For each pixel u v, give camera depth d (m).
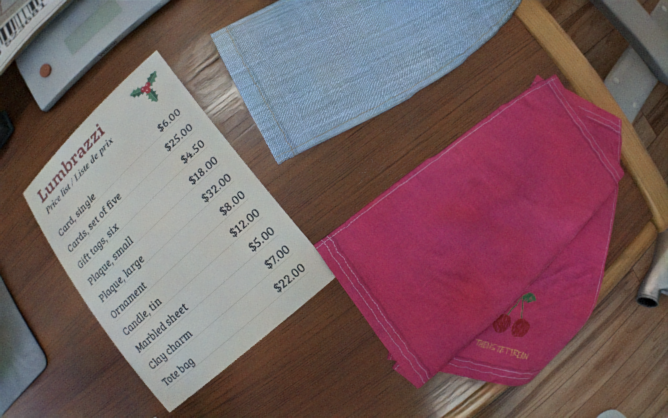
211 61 0.409
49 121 0.405
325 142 0.405
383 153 0.405
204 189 0.401
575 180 0.398
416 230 0.397
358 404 0.390
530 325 0.393
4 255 0.394
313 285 0.396
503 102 0.409
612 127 0.406
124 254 0.396
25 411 0.382
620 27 1.006
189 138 0.404
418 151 0.405
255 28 0.406
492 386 0.392
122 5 0.389
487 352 0.391
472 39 0.409
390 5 0.411
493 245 0.393
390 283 0.394
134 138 0.404
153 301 0.394
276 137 0.401
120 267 0.395
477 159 0.398
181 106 0.406
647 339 1.122
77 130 0.404
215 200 0.400
